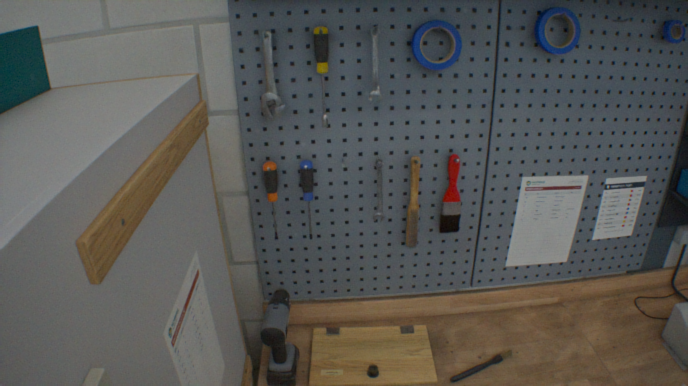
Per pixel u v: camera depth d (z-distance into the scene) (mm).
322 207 1186
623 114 1103
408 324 1341
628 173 1183
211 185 892
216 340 844
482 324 1320
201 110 792
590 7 977
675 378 1034
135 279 503
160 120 614
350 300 1336
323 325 1351
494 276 1316
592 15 985
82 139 483
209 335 798
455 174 1120
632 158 1162
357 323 1355
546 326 1287
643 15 984
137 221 494
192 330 701
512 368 1150
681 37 971
